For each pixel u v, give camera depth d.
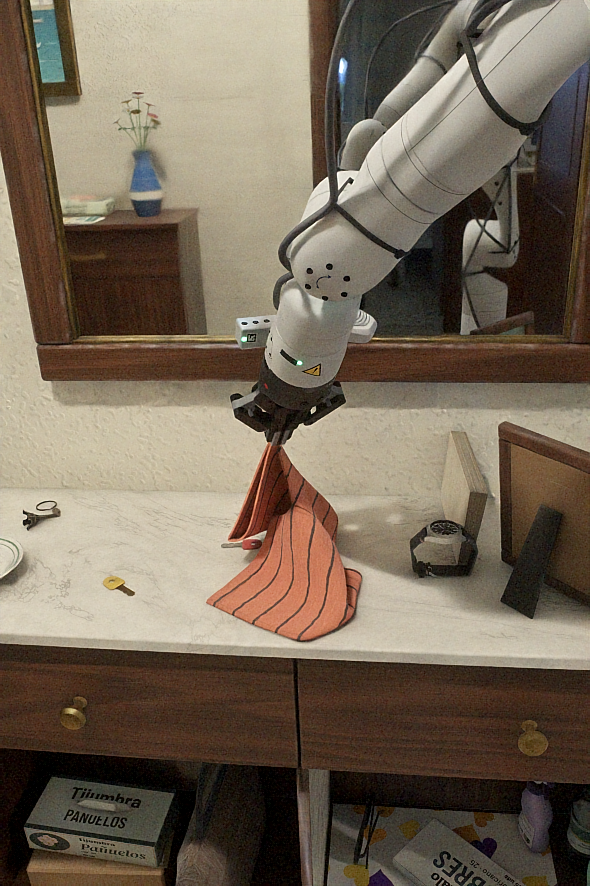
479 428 1.083
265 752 0.942
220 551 1.024
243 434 1.127
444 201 0.524
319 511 0.974
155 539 1.057
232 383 1.094
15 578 0.985
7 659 0.923
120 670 0.910
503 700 0.866
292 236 0.576
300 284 0.608
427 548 1.012
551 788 1.354
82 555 1.028
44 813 1.271
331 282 0.588
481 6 0.438
